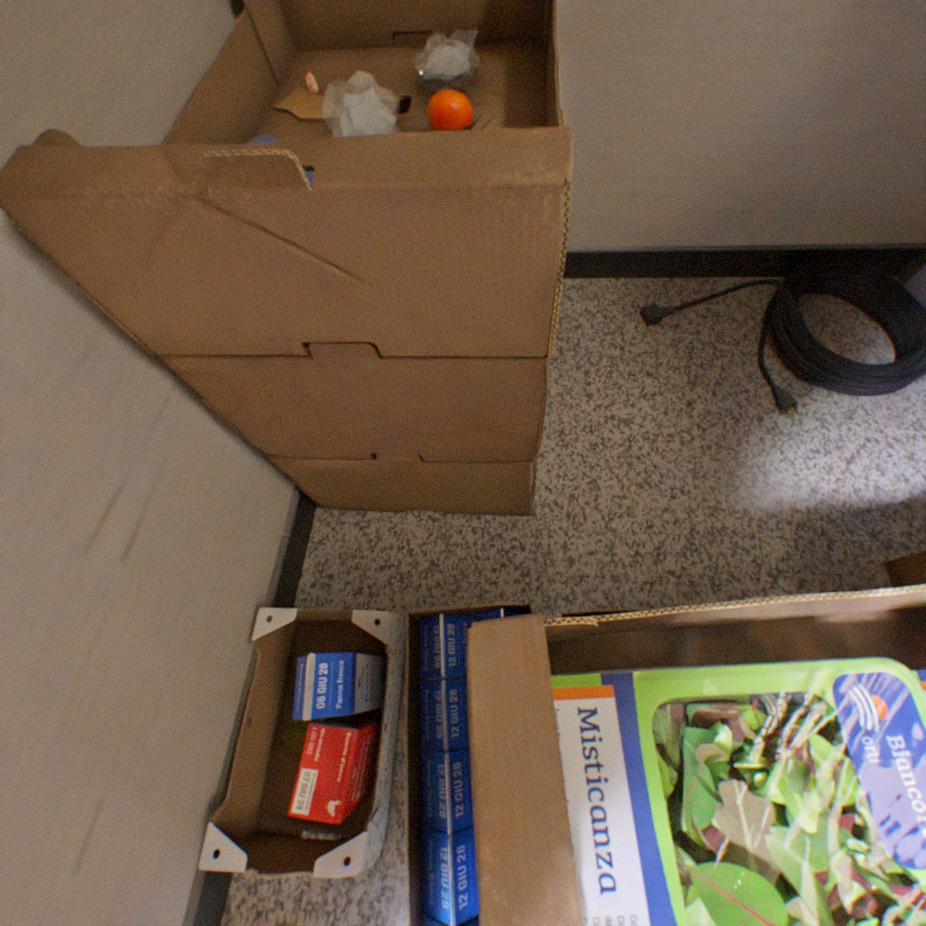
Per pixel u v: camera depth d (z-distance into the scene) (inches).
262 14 23.04
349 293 13.73
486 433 21.11
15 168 11.86
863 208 34.34
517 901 9.35
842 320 37.40
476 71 24.40
